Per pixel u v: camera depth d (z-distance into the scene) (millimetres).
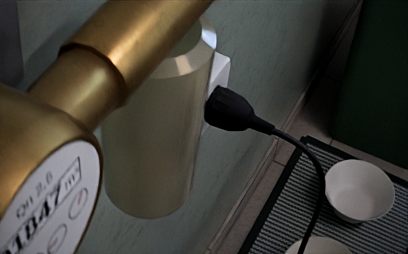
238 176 1208
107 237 672
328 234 1350
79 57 298
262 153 1348
